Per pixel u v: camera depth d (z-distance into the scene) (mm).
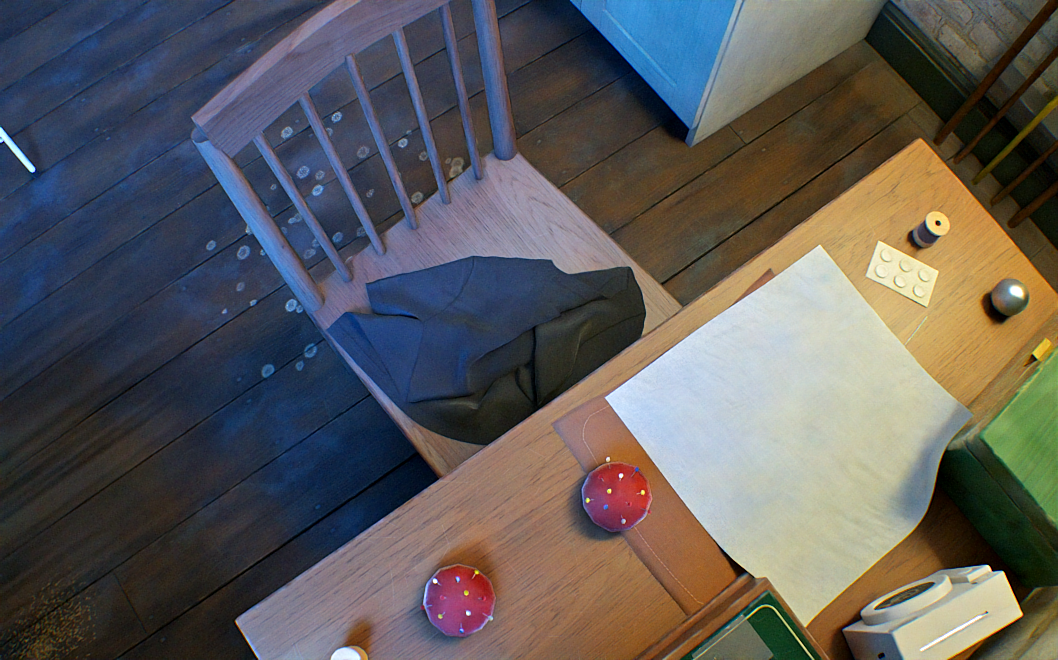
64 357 1600
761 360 863
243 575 1479
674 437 834
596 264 1203
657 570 793
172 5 1890
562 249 1209
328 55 865
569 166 1768
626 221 1730
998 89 1657
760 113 1829
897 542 800
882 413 848
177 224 1702
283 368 1609
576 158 1775
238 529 1505
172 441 1557
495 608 778
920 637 663
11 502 1499
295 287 1097
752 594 732
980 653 836
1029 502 699
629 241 1716
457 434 1115
